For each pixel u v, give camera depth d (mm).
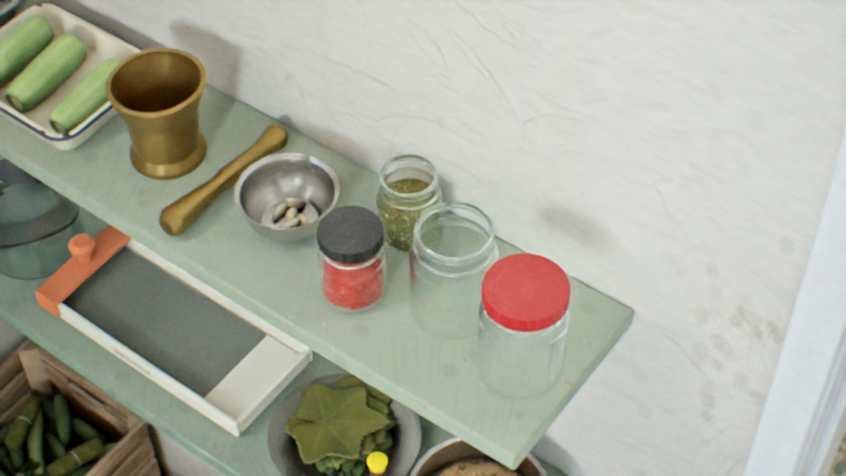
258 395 1815
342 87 1538
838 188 1169
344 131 1587
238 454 1774
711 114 1229
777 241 1275
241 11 1564
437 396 1395
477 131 1444
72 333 1901
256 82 1634
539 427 1371
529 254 1349
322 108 1585
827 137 1161
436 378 1409
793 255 1273
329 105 1573
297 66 1564
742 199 1270
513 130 1408
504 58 1350
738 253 1317
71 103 1616
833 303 1259
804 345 1316
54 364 2554
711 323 1405
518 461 1362
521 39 1319
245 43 1598
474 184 1502
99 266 1929
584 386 1611
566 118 1349
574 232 1449
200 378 1830
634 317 1476
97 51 1729
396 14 1406
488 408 1385
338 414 1756
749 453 1498
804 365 1334
